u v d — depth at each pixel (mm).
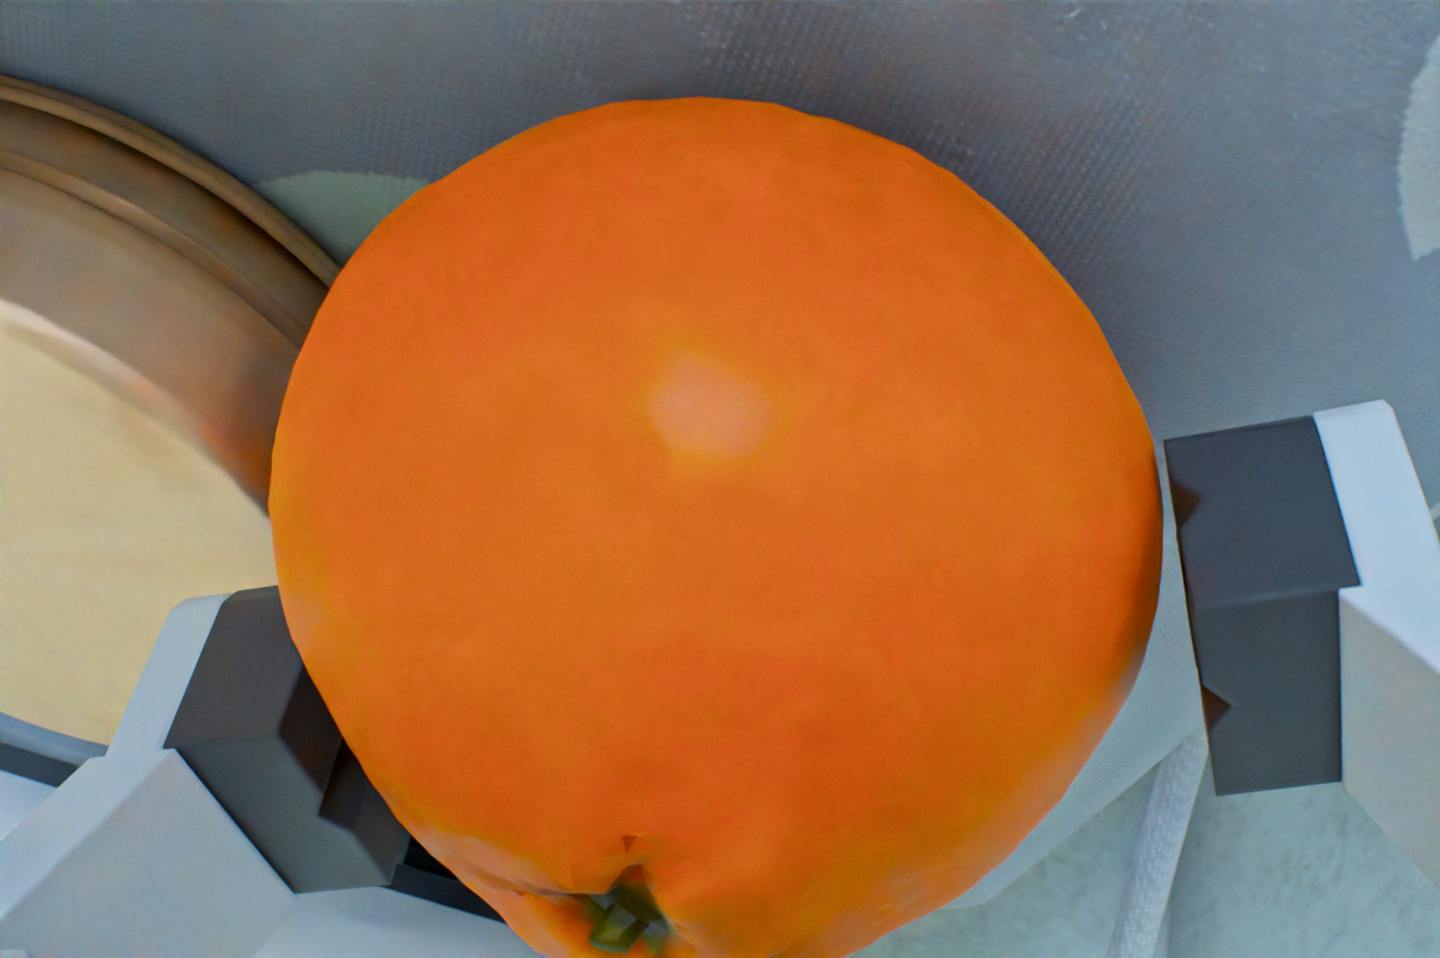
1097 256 109
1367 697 84
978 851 93
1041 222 107
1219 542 87
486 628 82
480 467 81
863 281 82
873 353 80
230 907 109
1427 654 76
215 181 118
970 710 83
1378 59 90
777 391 79
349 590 85
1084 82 97
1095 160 102
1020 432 83
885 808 84
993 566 81
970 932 464
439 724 85
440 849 94
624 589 79
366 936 220
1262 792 450
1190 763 243
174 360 112
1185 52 93
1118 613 89
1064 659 86
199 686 107
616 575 79
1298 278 106
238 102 114
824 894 86
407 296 87
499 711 82
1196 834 484
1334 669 86
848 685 80
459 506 81
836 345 80
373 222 122
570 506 79
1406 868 362
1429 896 349
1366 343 109
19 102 114
